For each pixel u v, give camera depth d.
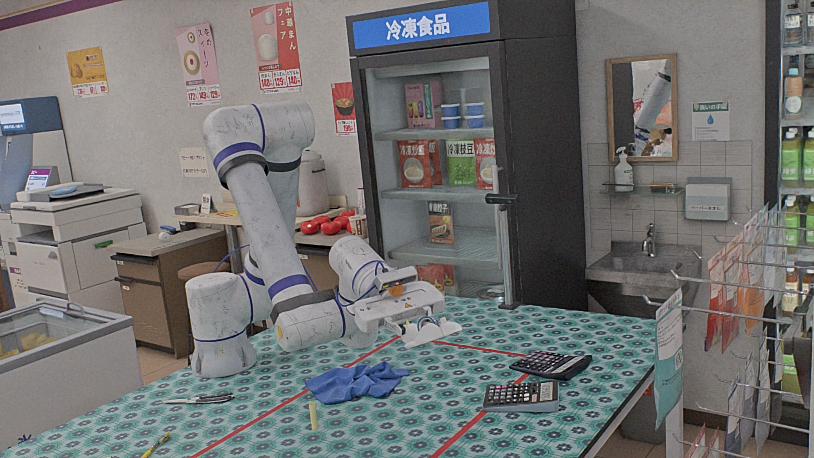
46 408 2.586
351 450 1.688
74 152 5.967
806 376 0.906
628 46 3.111
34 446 1.853
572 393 1.868
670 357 1.073
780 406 1.696
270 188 1.812
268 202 1.766
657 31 3.026
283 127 1.903
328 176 4.327
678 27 2.973
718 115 2.957
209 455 1.726
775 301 1.601
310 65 4.213
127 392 2.845
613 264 3.247
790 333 0.912
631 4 3.063
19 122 5.783
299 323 1.620
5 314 3.058
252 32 4.432
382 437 1.736
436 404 1.880
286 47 4.292
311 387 2.054
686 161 3.072
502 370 2.050
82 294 5.094
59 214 4.931
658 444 3.175
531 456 1.589
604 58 3.184
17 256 5.472
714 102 2.955
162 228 5.075
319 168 4.110
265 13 4.331
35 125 5.780
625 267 3.235
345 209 4.266
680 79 3.015
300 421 1.857
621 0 3.084
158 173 5.335
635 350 2.098
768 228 1.577
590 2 3.165
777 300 1.619
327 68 4.142
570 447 1.610
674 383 1.088
